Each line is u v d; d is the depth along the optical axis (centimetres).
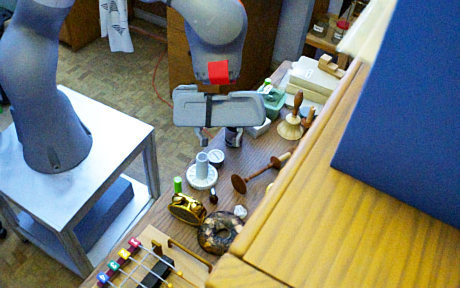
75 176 110.0
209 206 92.4
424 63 15.9
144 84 225.2
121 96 216.2
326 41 165.7
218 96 77.1
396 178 21.1
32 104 89.8
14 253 144.0
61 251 132.9
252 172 100.8
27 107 90.3
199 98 78.5
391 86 17.6
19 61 81.7
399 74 17.0
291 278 18.2
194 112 79.3
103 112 129.6
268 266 18.5
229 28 68.4
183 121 80.2
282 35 224.7
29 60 82.8
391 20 15.5
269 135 110.8
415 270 18.8
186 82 198.7
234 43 72.8
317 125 25.9
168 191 94.4
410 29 15.3
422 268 18.9
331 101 27.9
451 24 14.1
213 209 91.9
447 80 15.7
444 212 20.6
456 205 19.8
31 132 100.4
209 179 96.2
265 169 98.4
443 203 20.2
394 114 18.5
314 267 18.7
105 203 138.2
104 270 78.2
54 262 144.1
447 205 20.1
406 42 15.8
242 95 75.6
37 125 98.0
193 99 78.8
